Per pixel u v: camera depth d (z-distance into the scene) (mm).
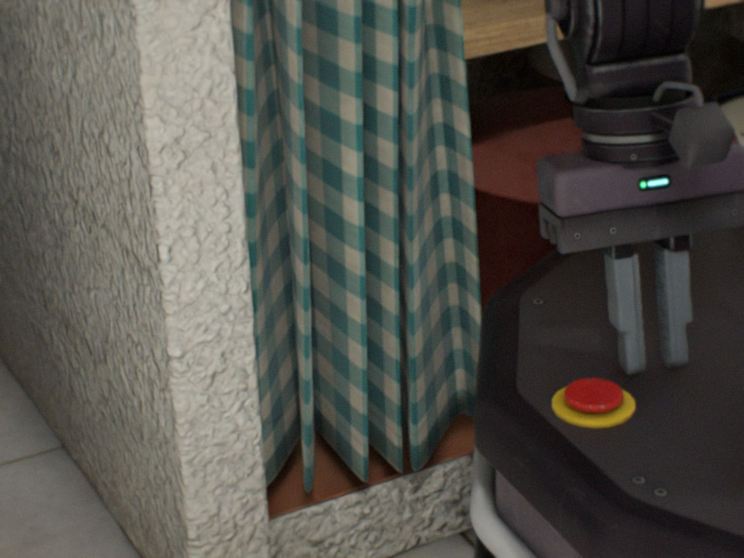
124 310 1125
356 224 1074
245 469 1118
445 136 1147
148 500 1190
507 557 955
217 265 1043
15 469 1372
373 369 1168
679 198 911
